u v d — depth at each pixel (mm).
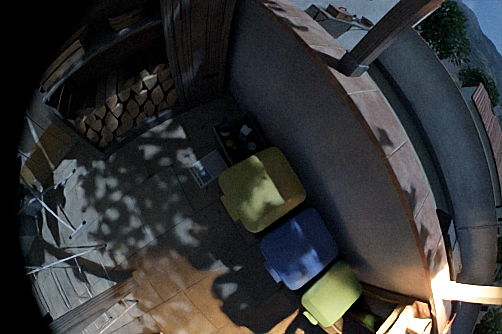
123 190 846
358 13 1255
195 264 1027
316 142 836
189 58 692
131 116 766
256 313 1131
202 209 1127
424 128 2732
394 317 735
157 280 862
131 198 877
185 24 443
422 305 678
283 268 783
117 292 473
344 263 937
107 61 370
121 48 393
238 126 1316
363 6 1125
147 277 827
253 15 583
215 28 591
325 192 1010
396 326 641
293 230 839
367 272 1080
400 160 574
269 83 860
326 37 569
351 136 641
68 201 488
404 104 2783
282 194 848
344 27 1506
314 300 813
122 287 544
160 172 1016
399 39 1988
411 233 616
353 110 543
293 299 1281
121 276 709
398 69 2443
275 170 854
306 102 730
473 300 440
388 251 794
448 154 2536
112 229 749
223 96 1301
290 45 579
